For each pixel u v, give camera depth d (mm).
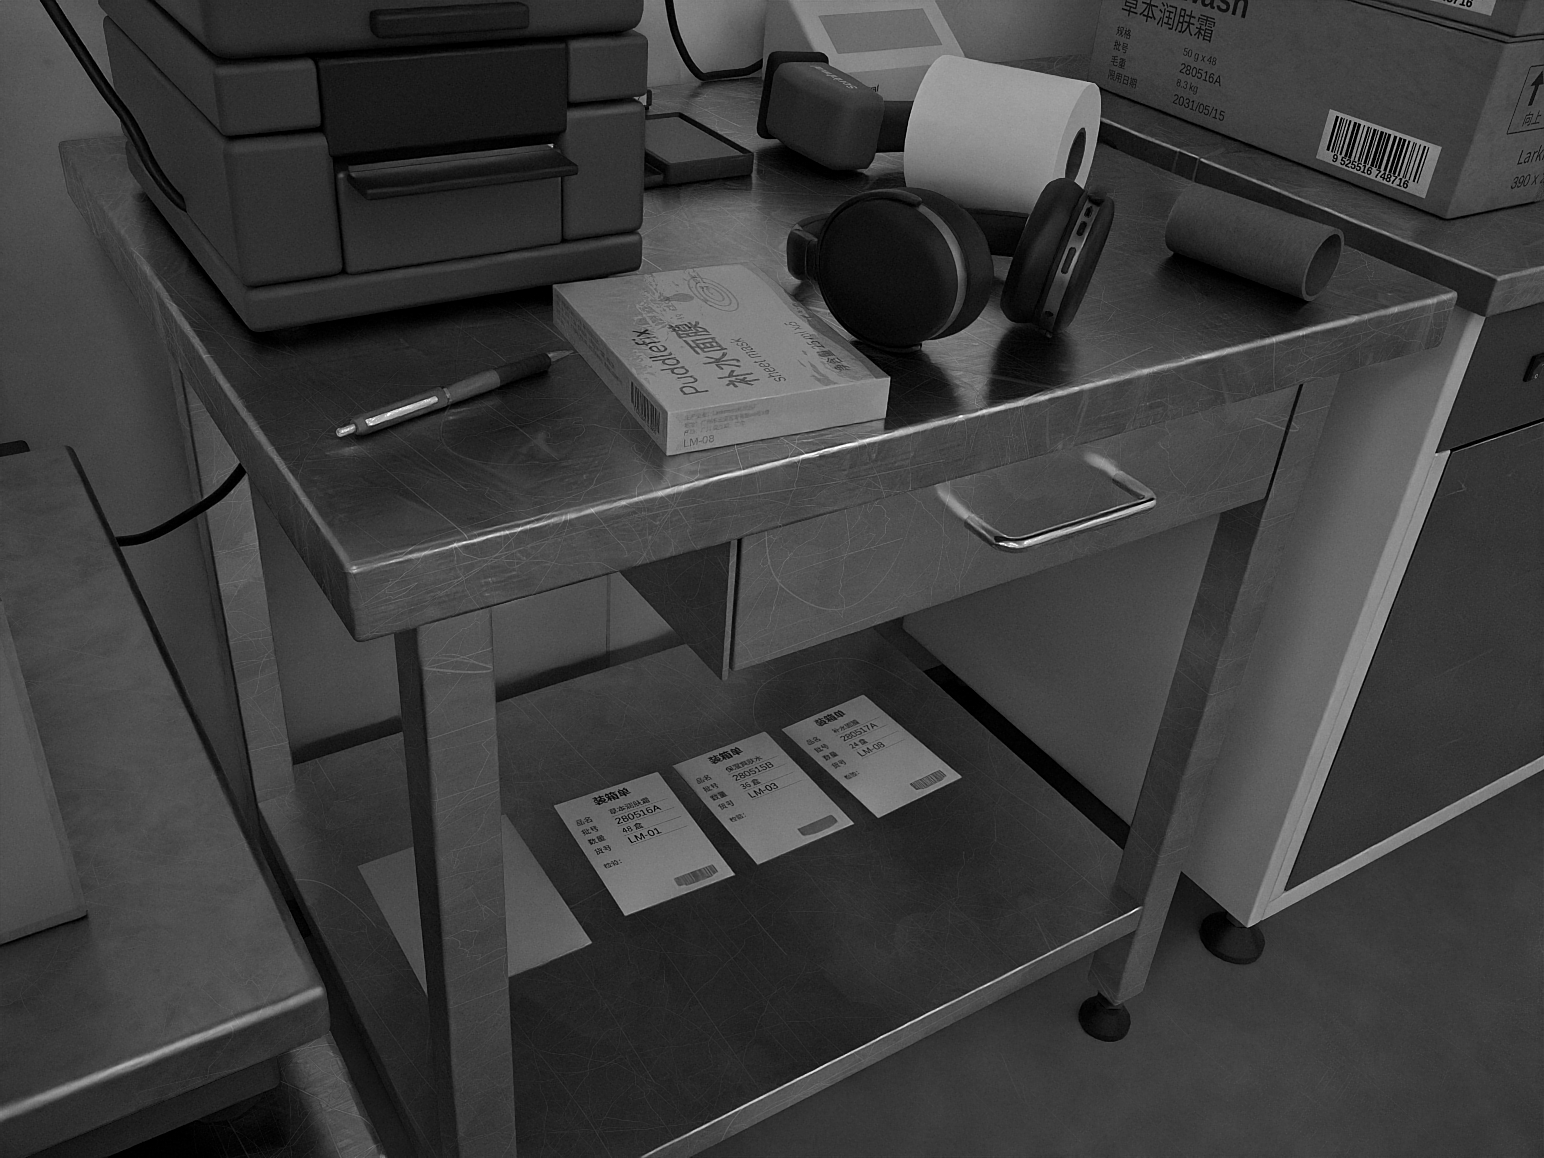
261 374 711
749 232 928
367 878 1198
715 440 679
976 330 821
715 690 1446
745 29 1251
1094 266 787
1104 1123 1262
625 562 654
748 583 763
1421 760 1356
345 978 1112
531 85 747
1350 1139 1267
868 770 1359
